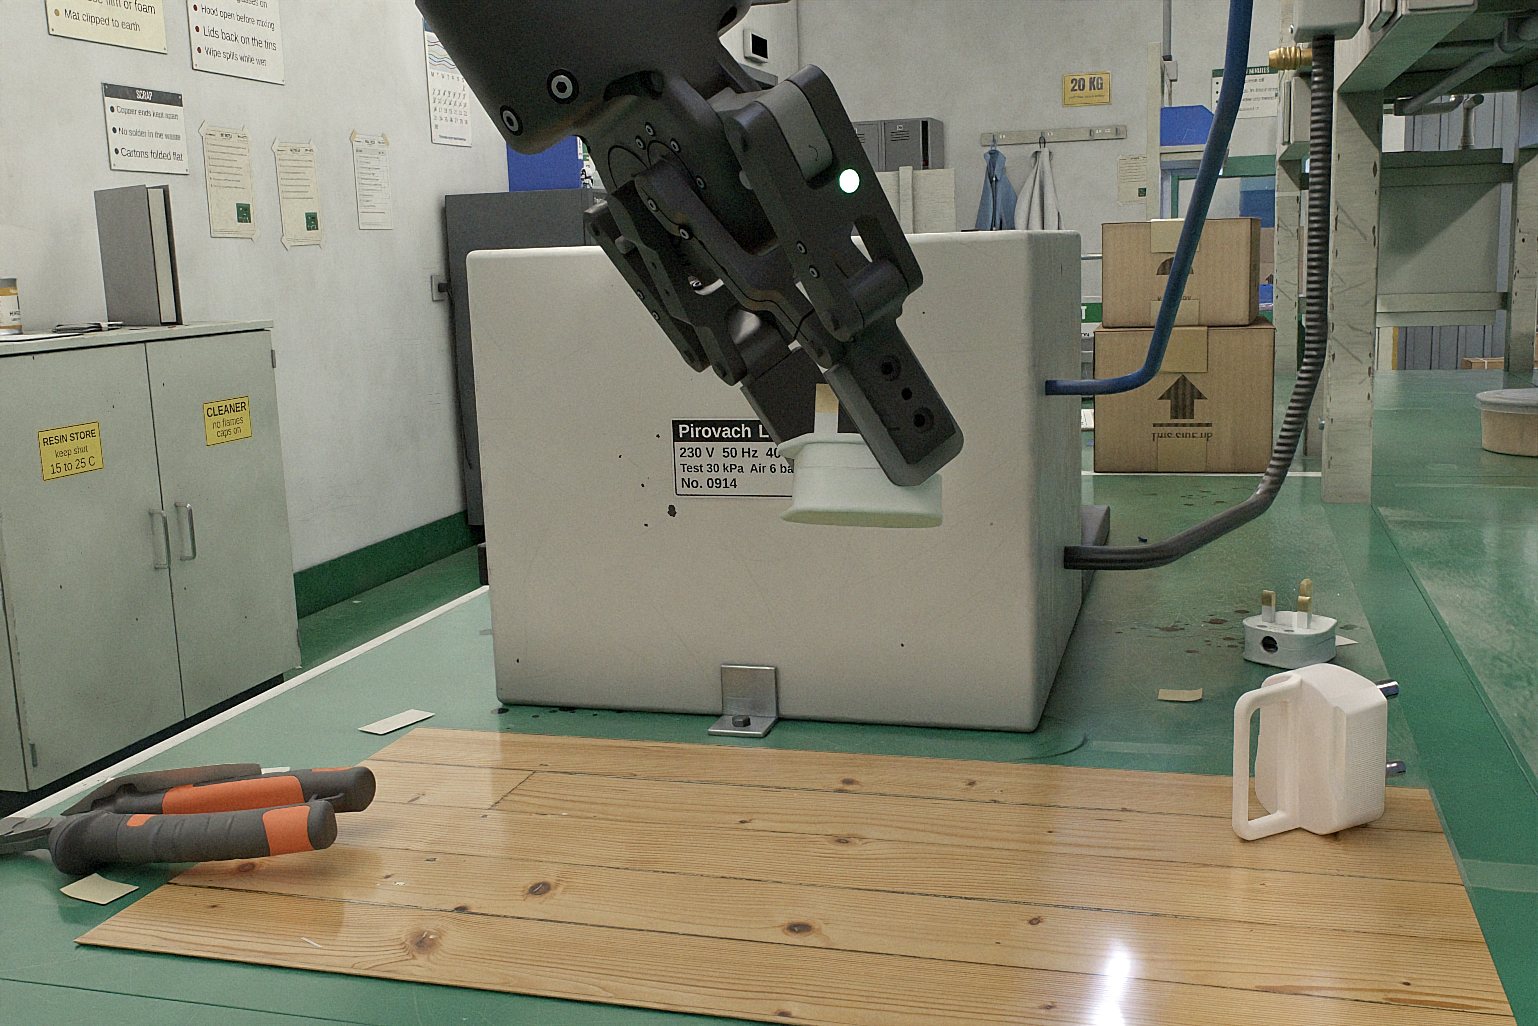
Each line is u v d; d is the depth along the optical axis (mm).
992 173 9478
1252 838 608
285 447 4447
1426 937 522
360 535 4845
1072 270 906
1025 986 498
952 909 557
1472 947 514
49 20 3520
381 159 4932
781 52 9442
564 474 801
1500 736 728
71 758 2993
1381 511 1318
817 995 497
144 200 3360
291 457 4476
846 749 744
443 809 678
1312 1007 478
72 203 3605
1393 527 1246
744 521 777
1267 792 633
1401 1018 469
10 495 2832
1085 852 605
